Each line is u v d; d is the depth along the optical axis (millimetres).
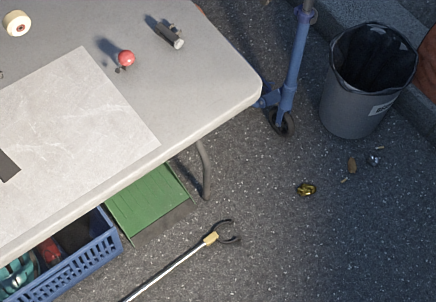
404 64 1993
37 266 1955
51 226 1273
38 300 1878
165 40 1473
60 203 1293
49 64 1441
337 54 1987
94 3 1520
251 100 1427
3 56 1448
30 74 1428
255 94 1420
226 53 1465
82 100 1401
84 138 1359
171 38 1449
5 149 1344
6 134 1360
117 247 1957
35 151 1344
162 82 1427
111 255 1977
